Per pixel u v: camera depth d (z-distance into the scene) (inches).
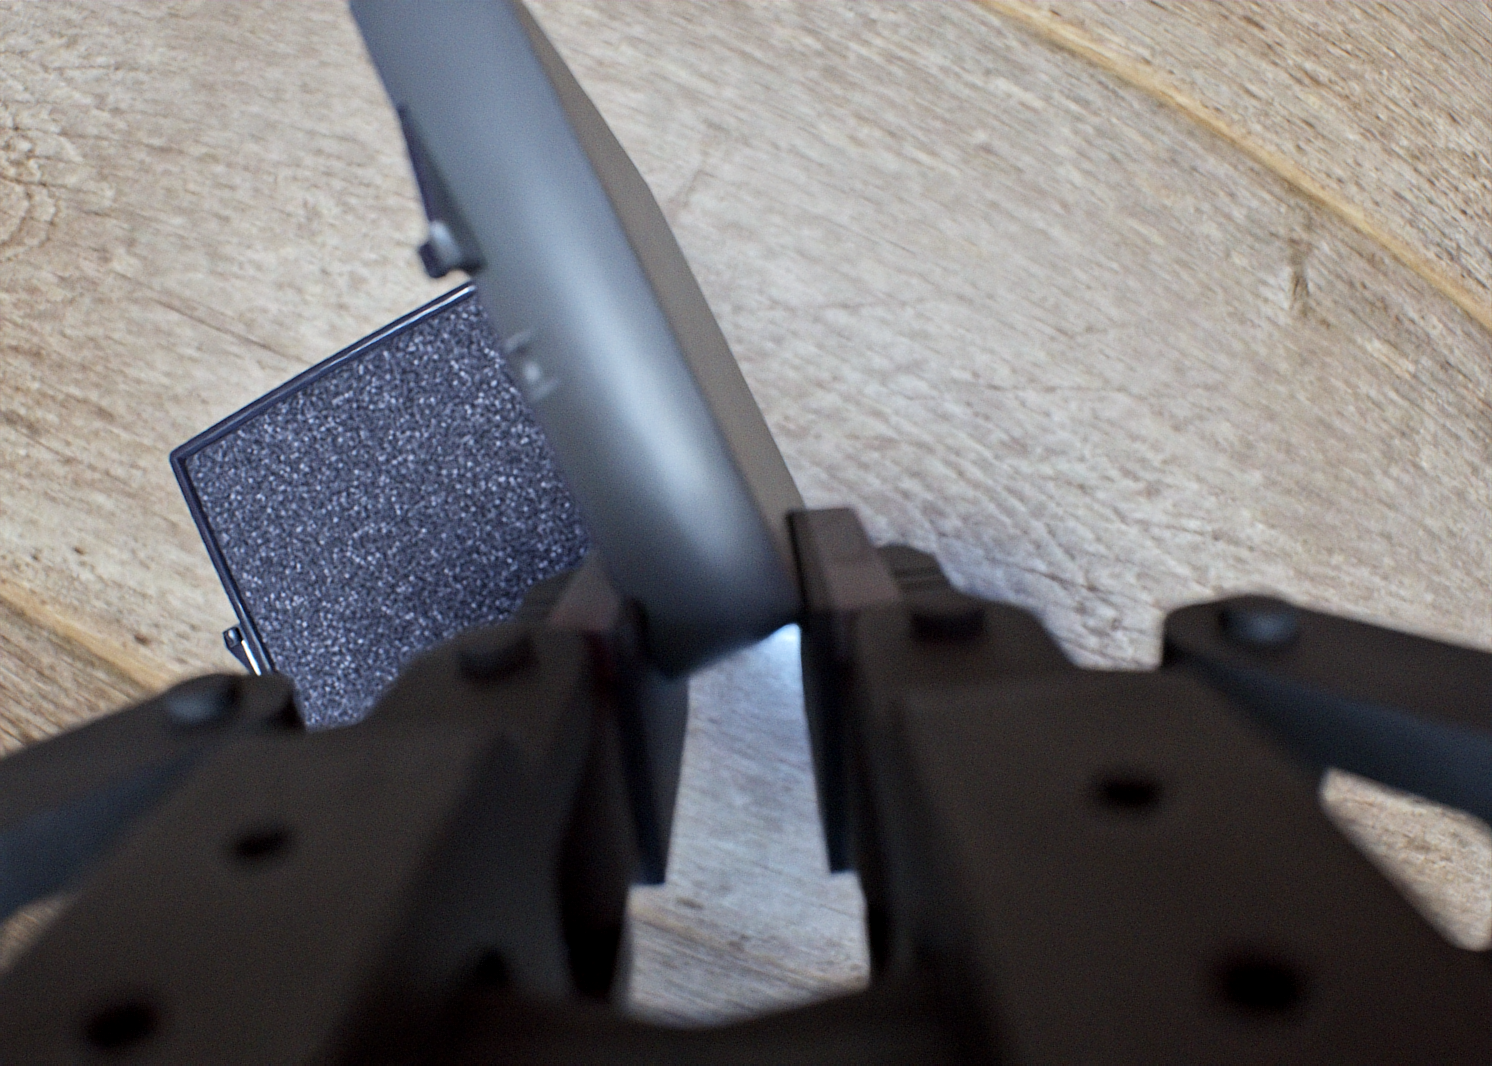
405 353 6.32
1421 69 6.89
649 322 2.67
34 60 6.48
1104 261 6.89
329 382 6.31
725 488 2.70
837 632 2.52
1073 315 6.91
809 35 6.72
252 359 6.72
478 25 2.61
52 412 6.67
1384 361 7.01
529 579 6.43
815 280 6.83
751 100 6.74
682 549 2.73
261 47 6.57
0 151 6.51
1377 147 6.91
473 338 6.33
